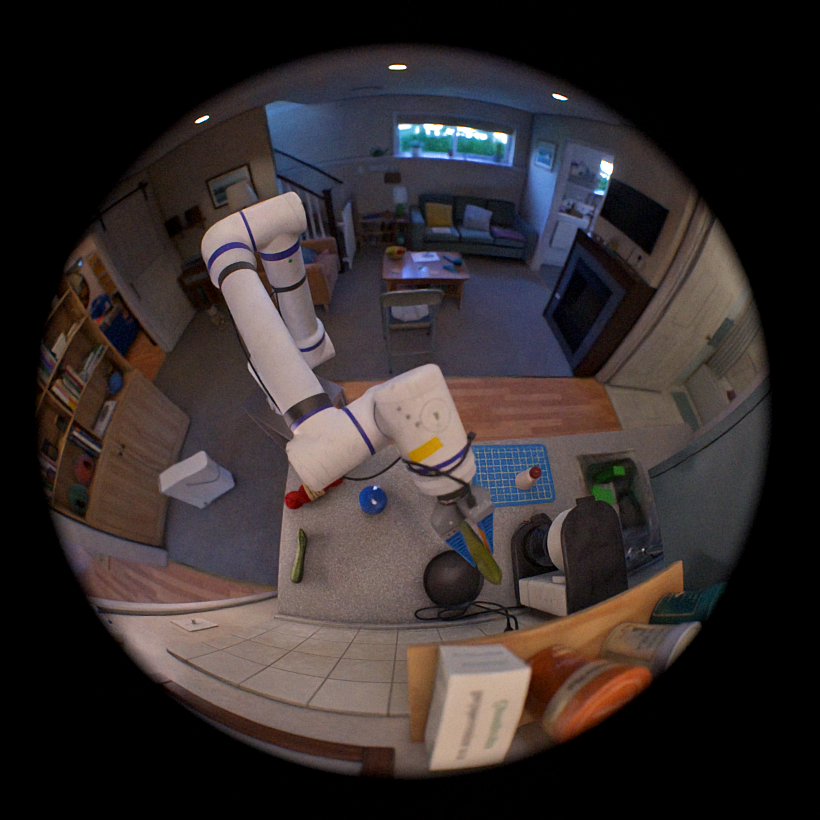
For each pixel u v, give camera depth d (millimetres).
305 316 810
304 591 643
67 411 656
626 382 2076
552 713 80
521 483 777
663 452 834
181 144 1054
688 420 1918
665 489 286
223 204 1992
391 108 1903
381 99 1760
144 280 1818
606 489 866
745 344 1016
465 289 2902
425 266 2409
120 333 2471
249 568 1402
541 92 765
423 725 134
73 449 775
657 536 648
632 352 1824
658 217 865
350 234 3066
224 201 1966
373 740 122
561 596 400
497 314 2658
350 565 691
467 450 339
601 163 2090
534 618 511
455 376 2203
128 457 1195
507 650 167
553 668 132
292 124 1919
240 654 282
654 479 316
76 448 808
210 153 1363
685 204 582
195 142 1134
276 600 833
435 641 464
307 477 378
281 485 1723
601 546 419
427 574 666
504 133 2155
